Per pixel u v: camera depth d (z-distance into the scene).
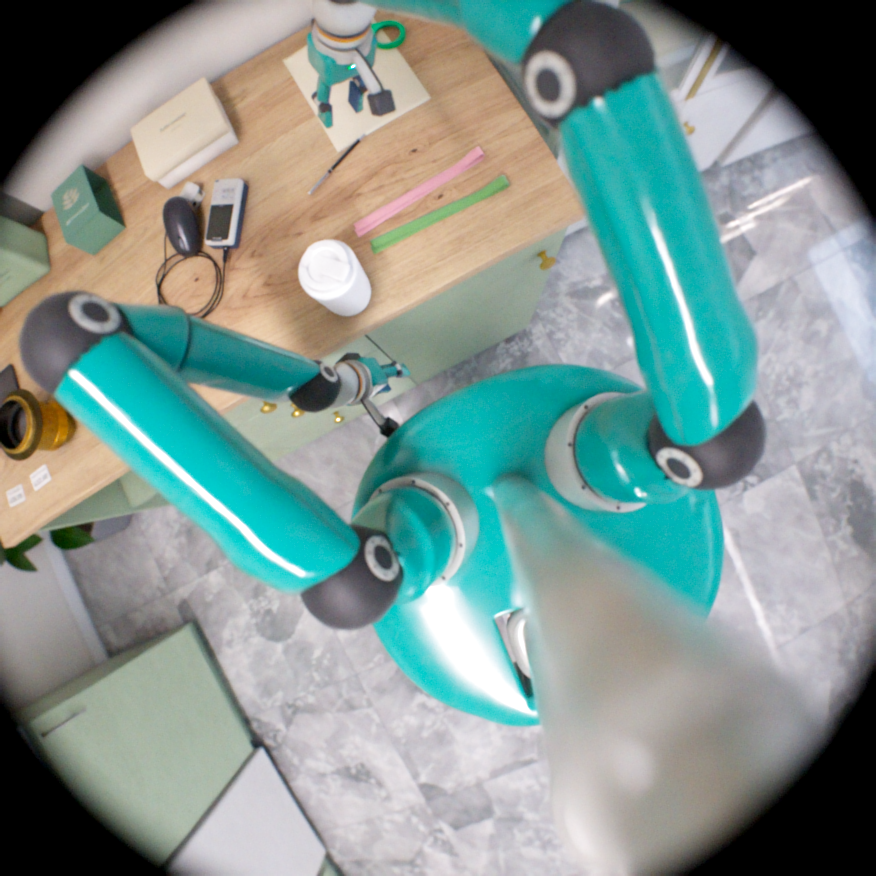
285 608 1.648
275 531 0.370
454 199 0.685
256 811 1.410
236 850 1.232
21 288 0.778
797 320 1.416
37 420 0.671
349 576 0.408
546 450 0.589
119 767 1.049
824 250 1.396
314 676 1.636
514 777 1.546
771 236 1.423
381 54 0.697
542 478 0.595
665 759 0.064
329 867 1.621
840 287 1.390
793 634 1.421
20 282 0.762
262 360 0.485
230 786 1.386
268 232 0.723
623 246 0.303
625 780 0.069
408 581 0.472
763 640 1.435
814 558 1.412
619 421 0.483
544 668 0.124
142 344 0.352
